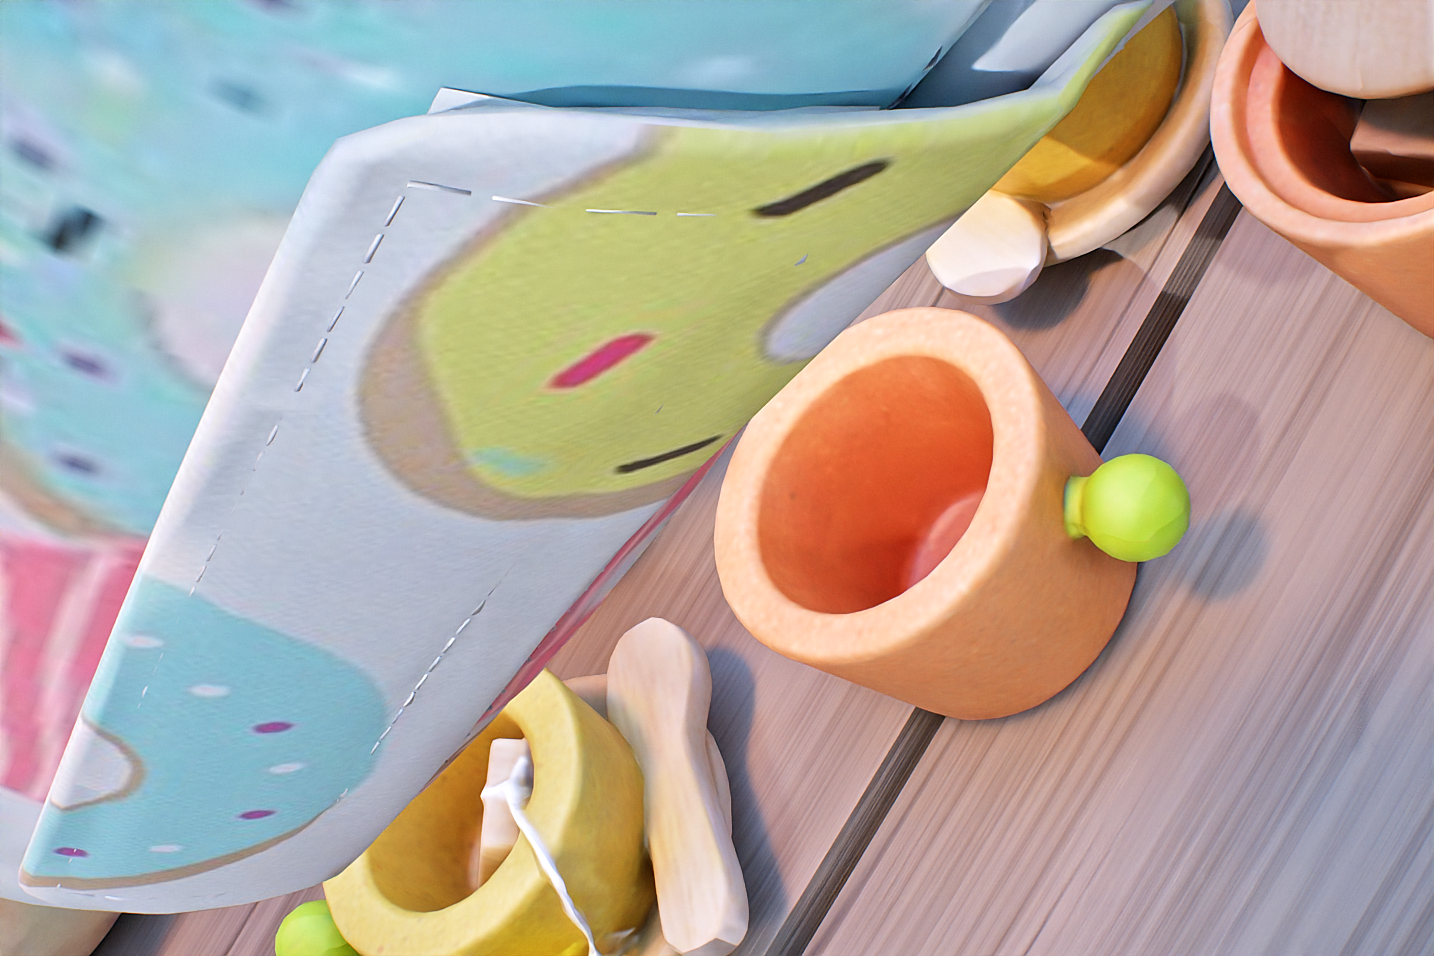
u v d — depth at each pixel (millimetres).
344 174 80
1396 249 339
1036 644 379
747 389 104
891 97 87
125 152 88
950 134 82
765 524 395
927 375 391
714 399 104
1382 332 387
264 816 157
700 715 420
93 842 160
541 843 395
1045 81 88
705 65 80
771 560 392
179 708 135
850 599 398
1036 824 387
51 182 92
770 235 86
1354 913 346
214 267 95
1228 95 365
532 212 82
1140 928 367
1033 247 418
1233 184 357
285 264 87
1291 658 371
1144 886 370
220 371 104
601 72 80
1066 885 378
